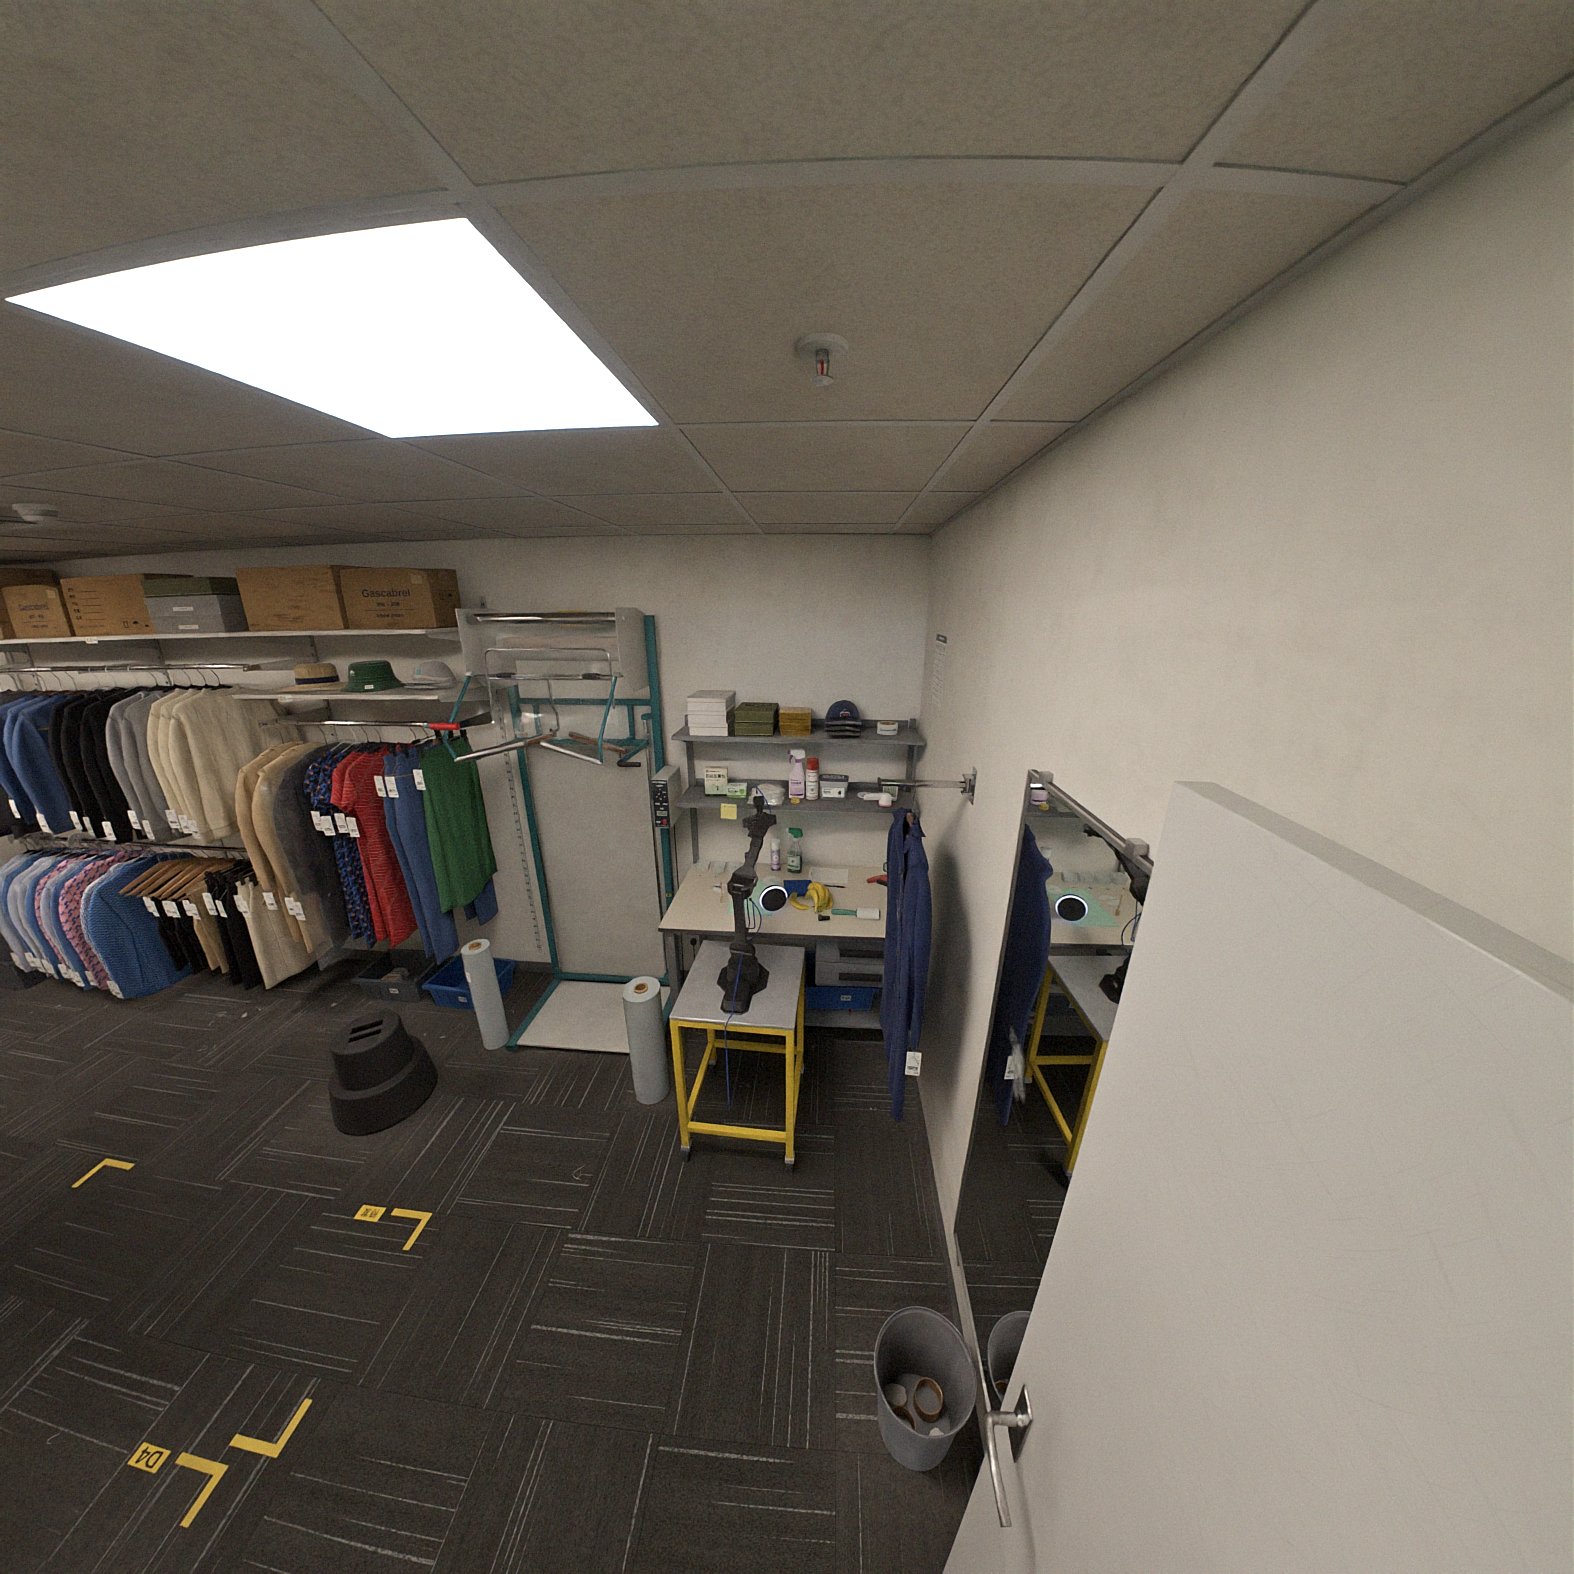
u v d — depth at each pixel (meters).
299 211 0.406
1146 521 0.754
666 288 0.550
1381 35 0.248
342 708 2.794
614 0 0.263
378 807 2.414
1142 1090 0.515
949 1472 1.273
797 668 2.577
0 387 0.654
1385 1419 0.247
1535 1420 0.181
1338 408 0.448
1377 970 0.287
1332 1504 0.266
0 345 0.550
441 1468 1.255
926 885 1.471
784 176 0.394
